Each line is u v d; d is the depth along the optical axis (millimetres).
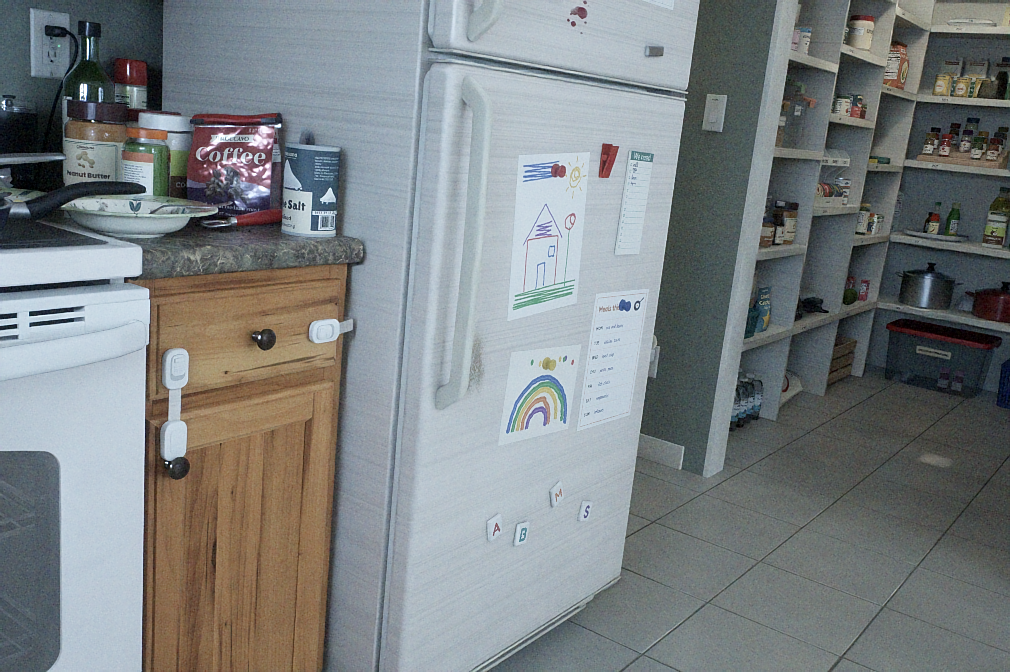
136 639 1271
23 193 1395
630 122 1799
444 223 1432
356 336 1560
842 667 2138
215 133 1541
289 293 1401
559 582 1972
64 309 1110
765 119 2970
